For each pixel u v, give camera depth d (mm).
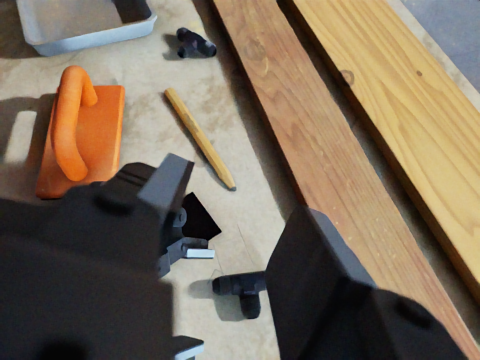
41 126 438
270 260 98
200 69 499
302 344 63
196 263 368
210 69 500
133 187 69
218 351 329
